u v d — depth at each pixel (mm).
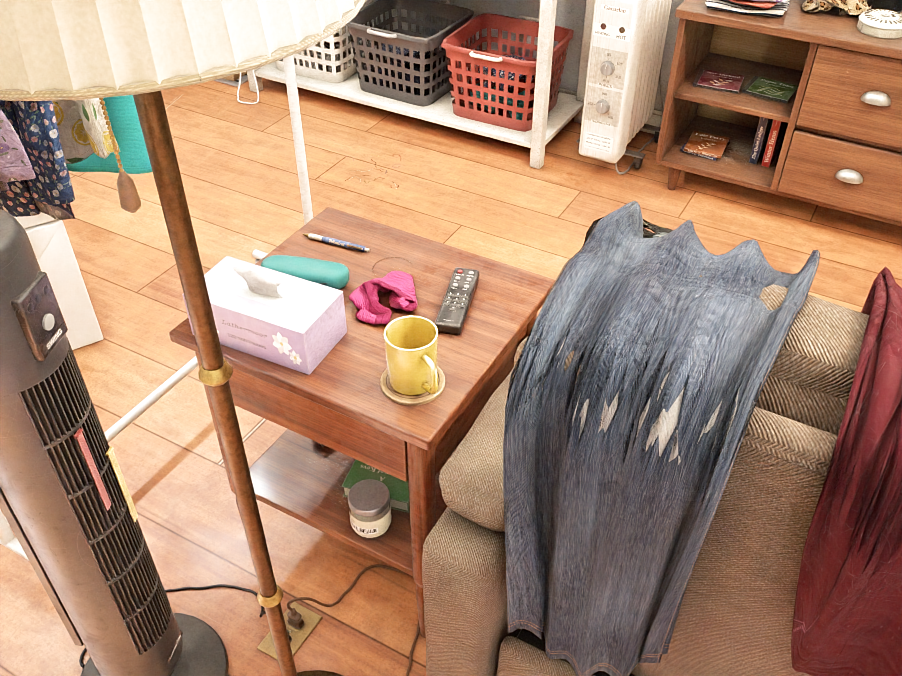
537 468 837
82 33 495
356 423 1330
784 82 2743
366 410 1268
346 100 3429
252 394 1434
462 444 1216
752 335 728
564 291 774
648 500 750
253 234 2694
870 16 2345
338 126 3257
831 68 2391
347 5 606
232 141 3161
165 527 1837
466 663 1256
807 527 736
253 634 1647
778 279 799
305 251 1579
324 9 582
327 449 1738
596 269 801
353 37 3141
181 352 2267
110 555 1244
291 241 1604
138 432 2047
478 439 1195
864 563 646
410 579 1742
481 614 1166
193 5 509
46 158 1238
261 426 2064
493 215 2786
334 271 1466
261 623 1665
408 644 1633
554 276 2534
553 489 856
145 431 2049
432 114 3139
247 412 2100
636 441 710
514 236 2694
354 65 3384
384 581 1738
